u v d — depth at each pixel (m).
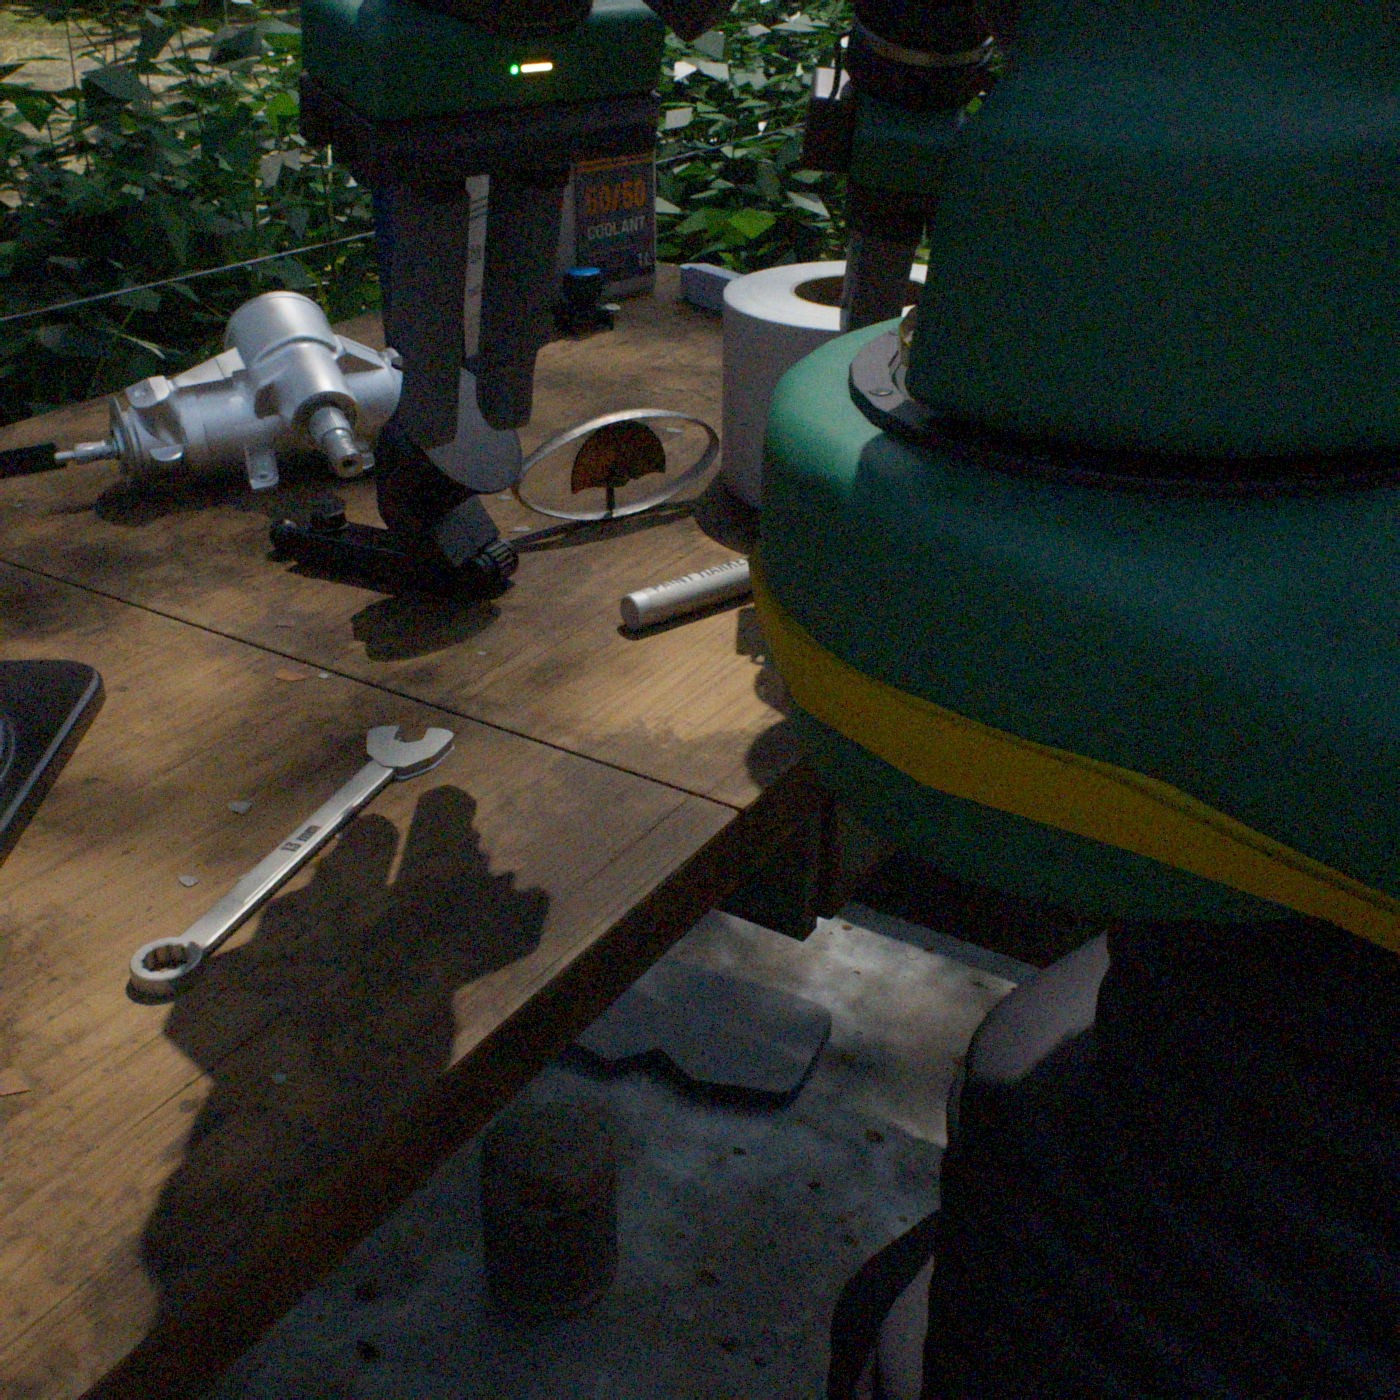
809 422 0.334
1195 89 0.266
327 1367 1.048
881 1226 1.152
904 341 0.338
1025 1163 0.541
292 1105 0.454
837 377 0.359
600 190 1.210
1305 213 0.264
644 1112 1.257
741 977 1.407
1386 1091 0.387
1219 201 0.265
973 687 0.296
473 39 0.478
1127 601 0.273
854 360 0.358
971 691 0.297
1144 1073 0.469
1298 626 0.259
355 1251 1.134
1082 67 0.273
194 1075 0.465
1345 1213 0.417
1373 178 0.263
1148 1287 0.494
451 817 0.589
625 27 0.510
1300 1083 0.414
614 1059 1.289
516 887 0.548
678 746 0.635
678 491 0.890
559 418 1.006
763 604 0.361
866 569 0.308
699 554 0.810
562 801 0.598
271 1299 0.422
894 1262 0.800
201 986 0.501
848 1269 1.118
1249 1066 0.424
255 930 0.527
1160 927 0.446
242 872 0.557
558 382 1.074
